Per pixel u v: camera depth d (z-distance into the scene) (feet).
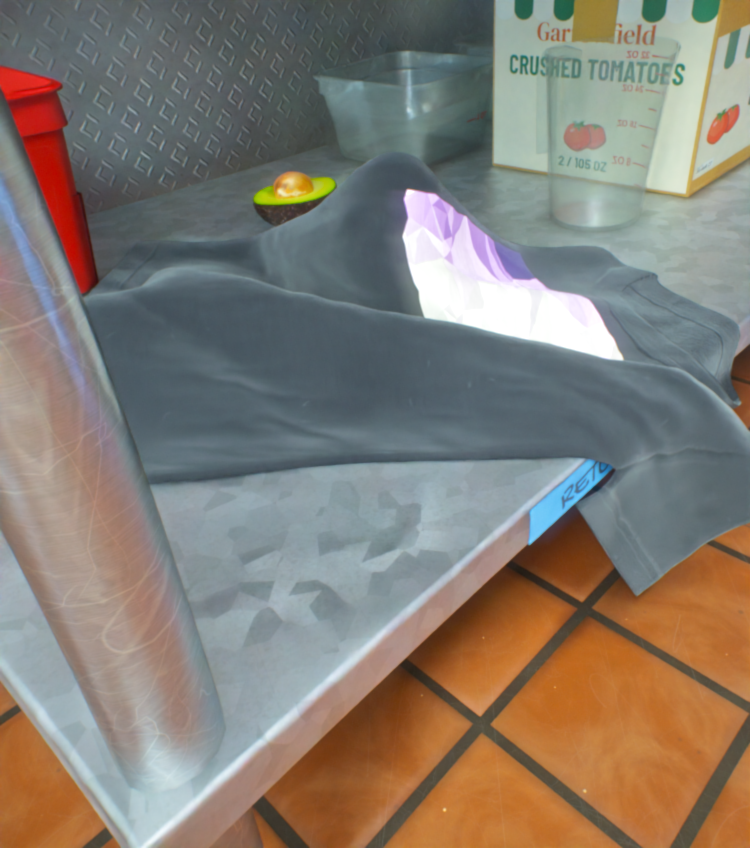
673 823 1.741
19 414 0.626
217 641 1.118
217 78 3.166
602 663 2.084
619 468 1.469
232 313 1.646
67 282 0.630
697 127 2.444
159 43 2.953
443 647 2.154
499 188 2.790
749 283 1.998
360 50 3.648
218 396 1.559
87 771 0.971
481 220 2.527
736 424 1.599
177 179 3.184
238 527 1.321
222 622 1.147
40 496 0.674
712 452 1.584
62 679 1.086
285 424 1.537
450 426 1.492
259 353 1.629
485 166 3.026
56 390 0.634
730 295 1.948
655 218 2.432
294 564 1.237
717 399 1.585
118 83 2.893
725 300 1.927
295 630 1.124
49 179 1.976
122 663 0.808
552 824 1.747
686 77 2.399
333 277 1.737
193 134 3.170
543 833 1.733
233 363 1.628
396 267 1.616
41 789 1.906
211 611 1.166
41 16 2.652
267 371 1.616
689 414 1.534
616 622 2.201
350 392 1.574
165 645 0.833
